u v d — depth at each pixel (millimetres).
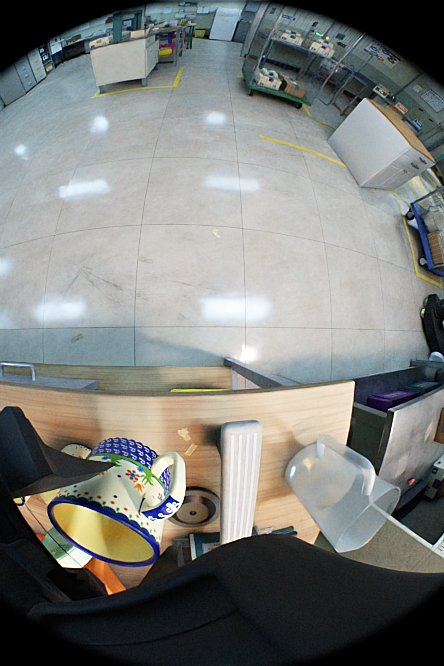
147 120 1074
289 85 955
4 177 861
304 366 1237
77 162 1002
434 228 1204
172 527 273
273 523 301
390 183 1288
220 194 1162
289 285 1223
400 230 1448
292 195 1241
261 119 1225
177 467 127
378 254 1365
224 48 1197
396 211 1456
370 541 307
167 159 1108
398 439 402
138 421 269
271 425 297
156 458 155
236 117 1188
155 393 287
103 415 261
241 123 1194
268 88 1032
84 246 1040
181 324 1129
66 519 93
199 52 1126
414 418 415
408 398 912
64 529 85
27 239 964
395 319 1388
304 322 1237
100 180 1041
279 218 1220
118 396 266
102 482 103
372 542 297
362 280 1323
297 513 309
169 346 1119
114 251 1070
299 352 1232
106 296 1066
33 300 987
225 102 1176
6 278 941
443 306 1179
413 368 1203
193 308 1138
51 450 67
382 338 1355
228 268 1167
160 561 79
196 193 1140
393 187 1394
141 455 150
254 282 1190
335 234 1290
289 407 301
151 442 271
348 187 1339
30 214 958
